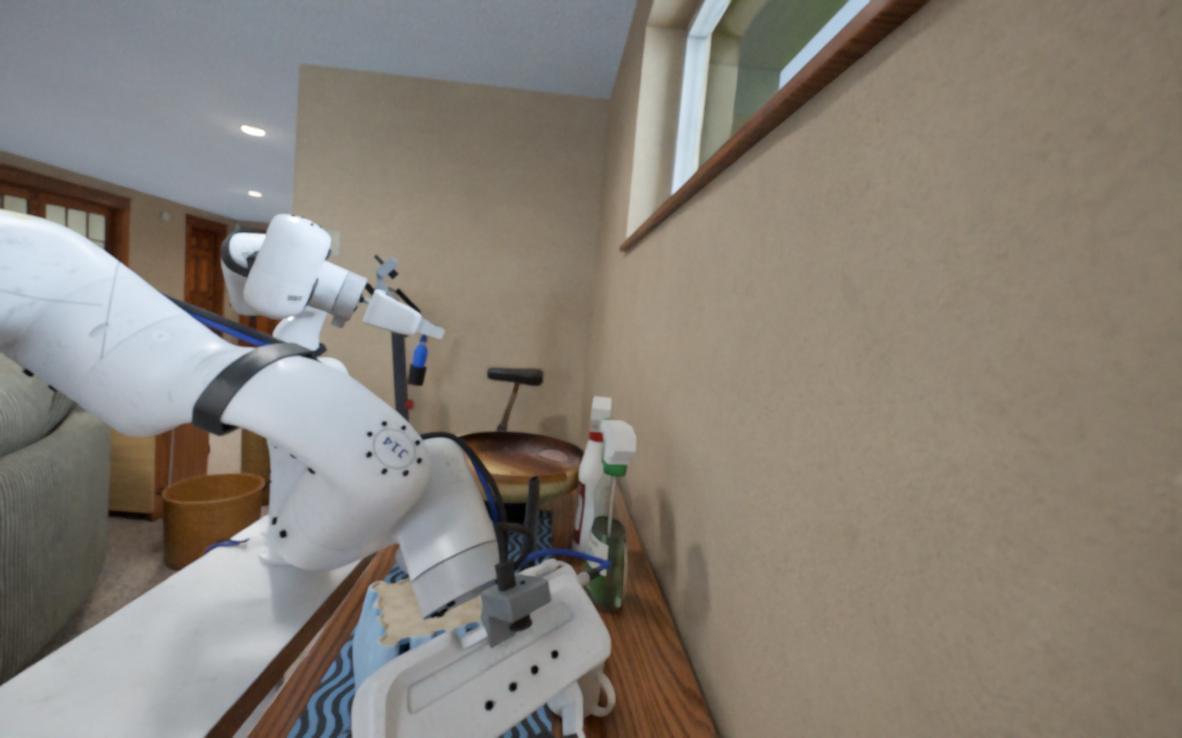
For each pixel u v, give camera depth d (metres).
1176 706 0.155
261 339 0.363
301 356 0.360
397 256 2.509
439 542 0.370
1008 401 0.220
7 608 1.188
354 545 0.340
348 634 0.553
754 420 0.482
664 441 0.824
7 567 1.182
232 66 2.515
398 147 2.469
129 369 0.302
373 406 0.338
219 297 8.128
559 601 0.406
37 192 5.258
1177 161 0.167
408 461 0.328
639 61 1.525
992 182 0.238
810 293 0.397
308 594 0.906
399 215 2.494
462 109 2.472
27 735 0.585
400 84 2.446
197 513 1.941
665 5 1.343
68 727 0.600
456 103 2.468
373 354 2.540
